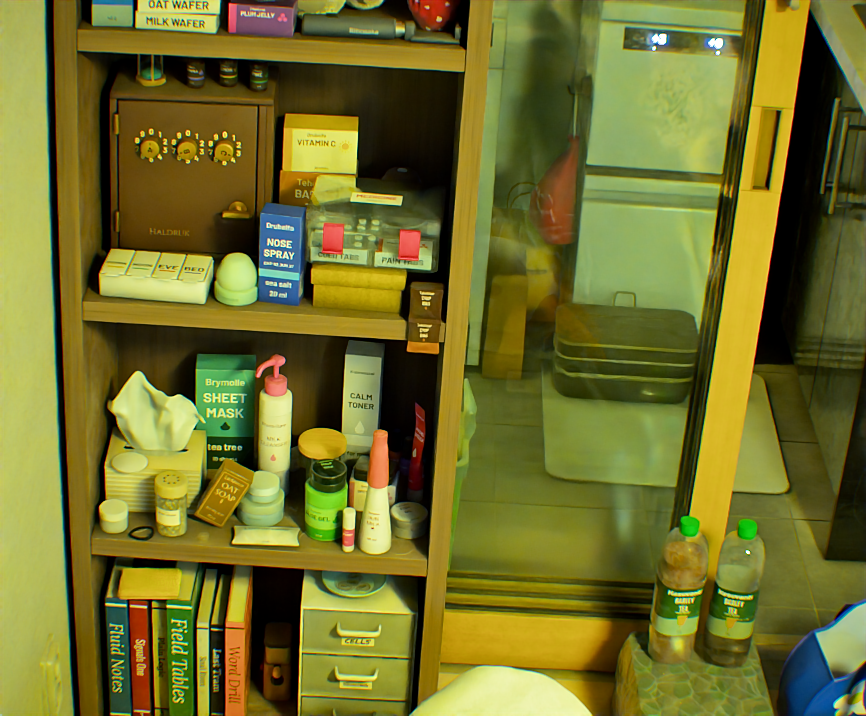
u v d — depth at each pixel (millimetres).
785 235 4188
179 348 2910
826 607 3458
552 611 3199
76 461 2682
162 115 2572
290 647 3004
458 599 3192
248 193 2631
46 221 2489
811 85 3987
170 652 2885
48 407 2590
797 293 4026
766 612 3435
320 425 2973
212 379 2853
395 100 2704
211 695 2956
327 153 2653
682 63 2716
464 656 3234
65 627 2825
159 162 2606
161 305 2560
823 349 3745
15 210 2280
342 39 2380
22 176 2308
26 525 2472
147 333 2898
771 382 4199
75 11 2351
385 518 2740
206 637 2884
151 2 2355
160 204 2638
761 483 3808
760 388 4153
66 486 2773
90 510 2735
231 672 2902
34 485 2516
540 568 3214
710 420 2994
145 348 2911
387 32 2374
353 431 2882
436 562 2756
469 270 2522
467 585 3272
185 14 2365
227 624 2856
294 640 3145
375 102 2706
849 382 3509
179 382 2940
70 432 2658
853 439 3459
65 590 2810
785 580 3528
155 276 2550
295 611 3153
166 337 2901
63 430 2721
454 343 2577
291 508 2851
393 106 2708
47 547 2639
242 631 2862
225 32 2380
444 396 2618
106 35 2367
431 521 2721
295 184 2676
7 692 2389
